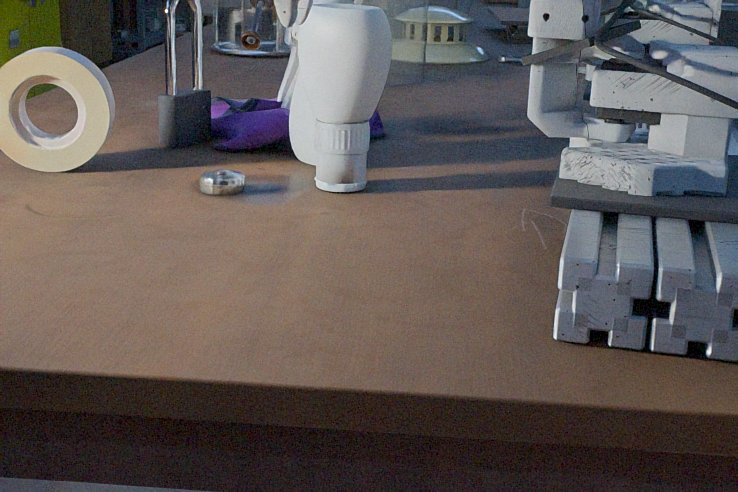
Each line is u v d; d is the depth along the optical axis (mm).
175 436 490
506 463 480
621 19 895
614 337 465
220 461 492
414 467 485
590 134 589
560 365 449
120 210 659
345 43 676
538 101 583
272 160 808
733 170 610
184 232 618
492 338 476
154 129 909
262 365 439
